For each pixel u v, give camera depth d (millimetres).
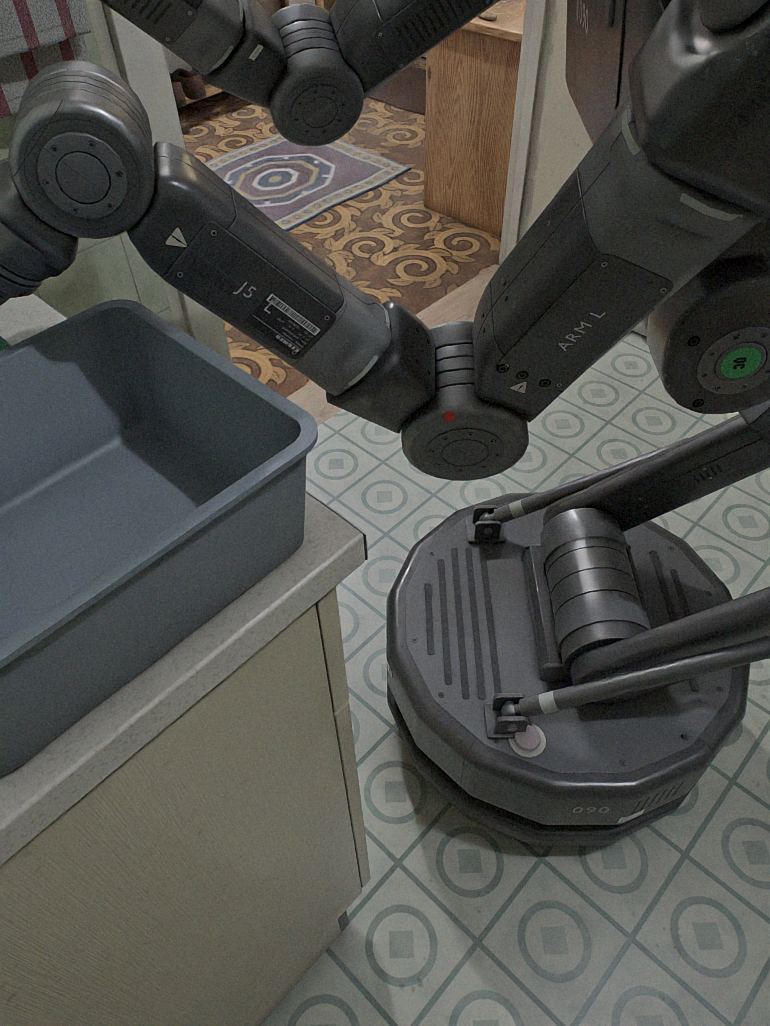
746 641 841
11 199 369
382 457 1655
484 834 1107
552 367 470
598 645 916
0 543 463
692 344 564
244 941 728
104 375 492
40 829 373
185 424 498
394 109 3014
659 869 1067
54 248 388
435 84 2143
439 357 532
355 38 676
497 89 2012
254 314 443
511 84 1974
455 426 516
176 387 478
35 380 458
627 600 946
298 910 812
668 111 326
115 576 327
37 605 430
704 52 320
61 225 377
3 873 379
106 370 491
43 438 480
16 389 452
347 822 776
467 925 1026
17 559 454
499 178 2170
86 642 345
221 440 471
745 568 1419
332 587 468
